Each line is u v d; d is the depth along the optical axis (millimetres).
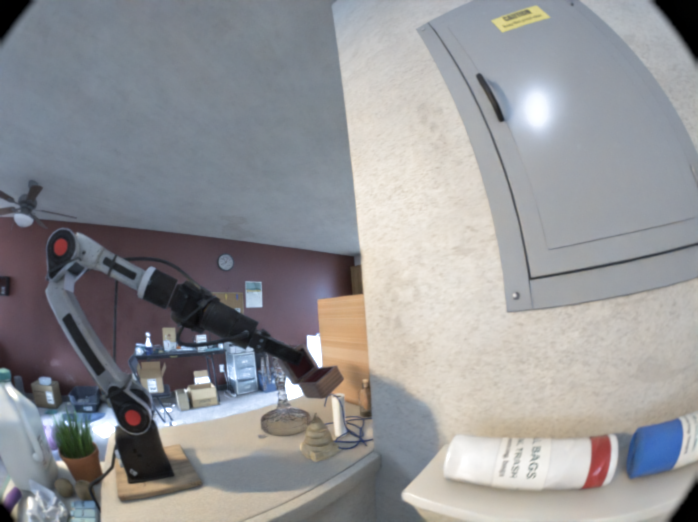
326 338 762
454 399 305
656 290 118
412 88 379
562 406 193
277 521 212
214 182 2002
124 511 129
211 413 2294
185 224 2860
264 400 2852
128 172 1488
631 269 146
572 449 127
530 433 215
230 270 3675
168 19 485
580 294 197
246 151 1646
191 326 362
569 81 171
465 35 276
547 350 223
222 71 898
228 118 1263
